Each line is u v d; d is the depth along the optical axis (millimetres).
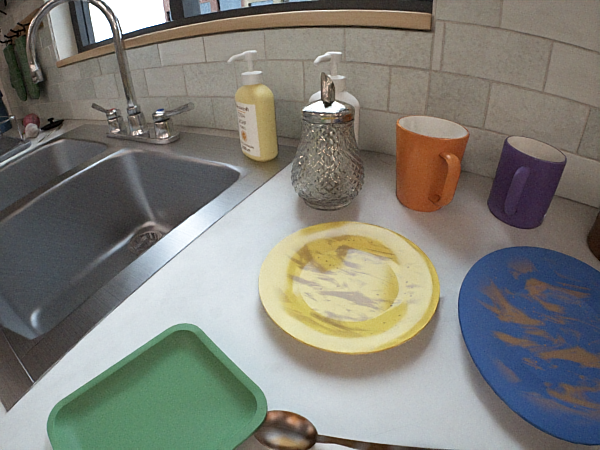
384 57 421
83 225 566
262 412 177
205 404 192
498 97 373
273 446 167
